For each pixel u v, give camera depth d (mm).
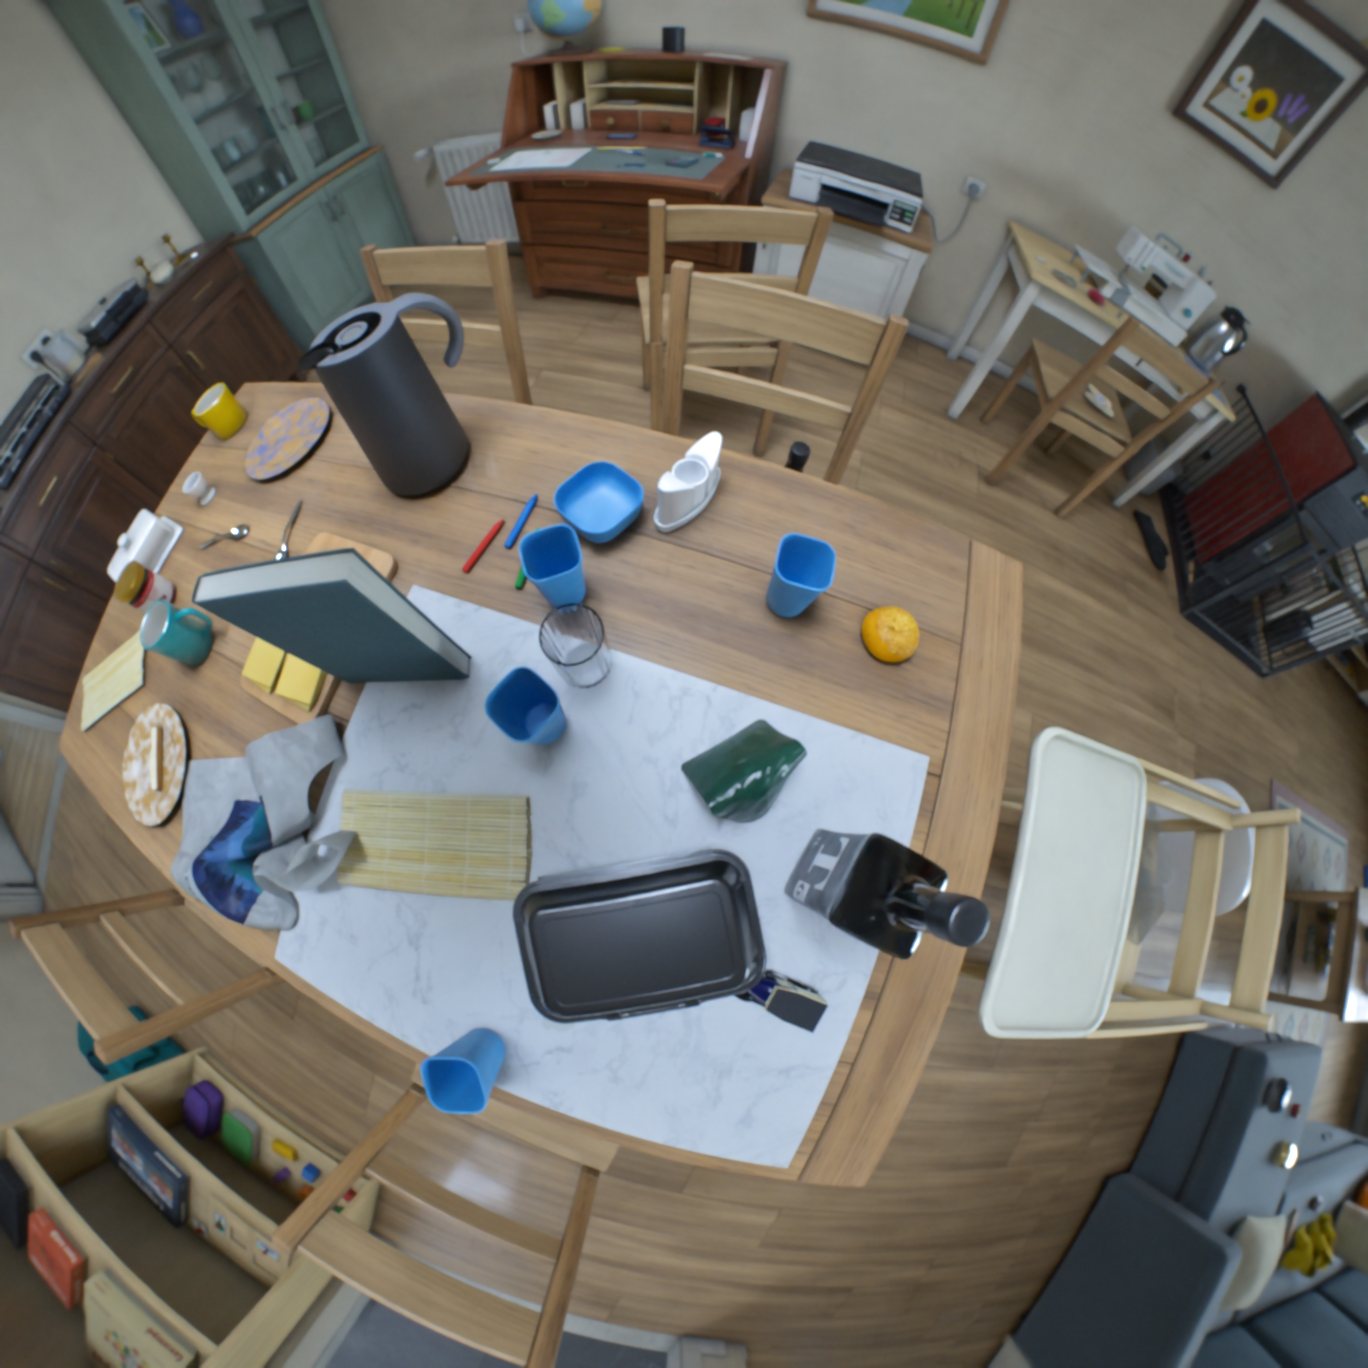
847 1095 432
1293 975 847
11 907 846
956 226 1207
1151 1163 718
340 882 482
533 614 581
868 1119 421
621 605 585
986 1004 428
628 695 553
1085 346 1370
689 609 584
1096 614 1419
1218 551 1340
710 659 568
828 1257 850
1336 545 802
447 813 508
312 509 631
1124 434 1103
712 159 992
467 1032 449
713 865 451
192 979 1048
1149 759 1273
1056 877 475
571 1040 451
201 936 1095
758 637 575
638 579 594
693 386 816
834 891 364
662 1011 425
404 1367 593
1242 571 1293
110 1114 494
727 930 417
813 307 608
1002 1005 436
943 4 433
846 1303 769
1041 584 1443
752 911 447
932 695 558
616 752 536
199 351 1098
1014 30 418
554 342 1718
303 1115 954
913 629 542
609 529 561
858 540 613
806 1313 764
